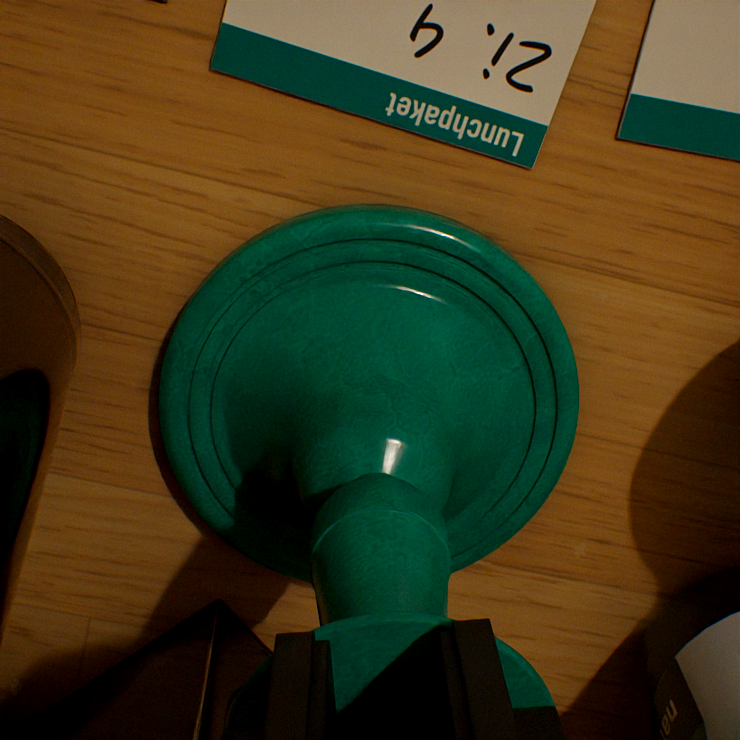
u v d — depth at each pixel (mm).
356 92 235
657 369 266
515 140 241
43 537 280
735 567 290
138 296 254
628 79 237
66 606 289
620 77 237
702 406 270
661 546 287
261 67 233
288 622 293
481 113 238
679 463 277
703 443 275
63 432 268
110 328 257
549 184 246
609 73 237
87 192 244
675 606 295
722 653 261
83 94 235
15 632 292
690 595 294
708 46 234
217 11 229
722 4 230
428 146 242
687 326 261
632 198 248
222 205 246
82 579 285
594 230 251
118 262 250
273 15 228
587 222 250
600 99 239
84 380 262
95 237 248
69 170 241
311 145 241
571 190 247
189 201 245
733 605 295
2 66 232
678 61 235
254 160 242
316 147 241
